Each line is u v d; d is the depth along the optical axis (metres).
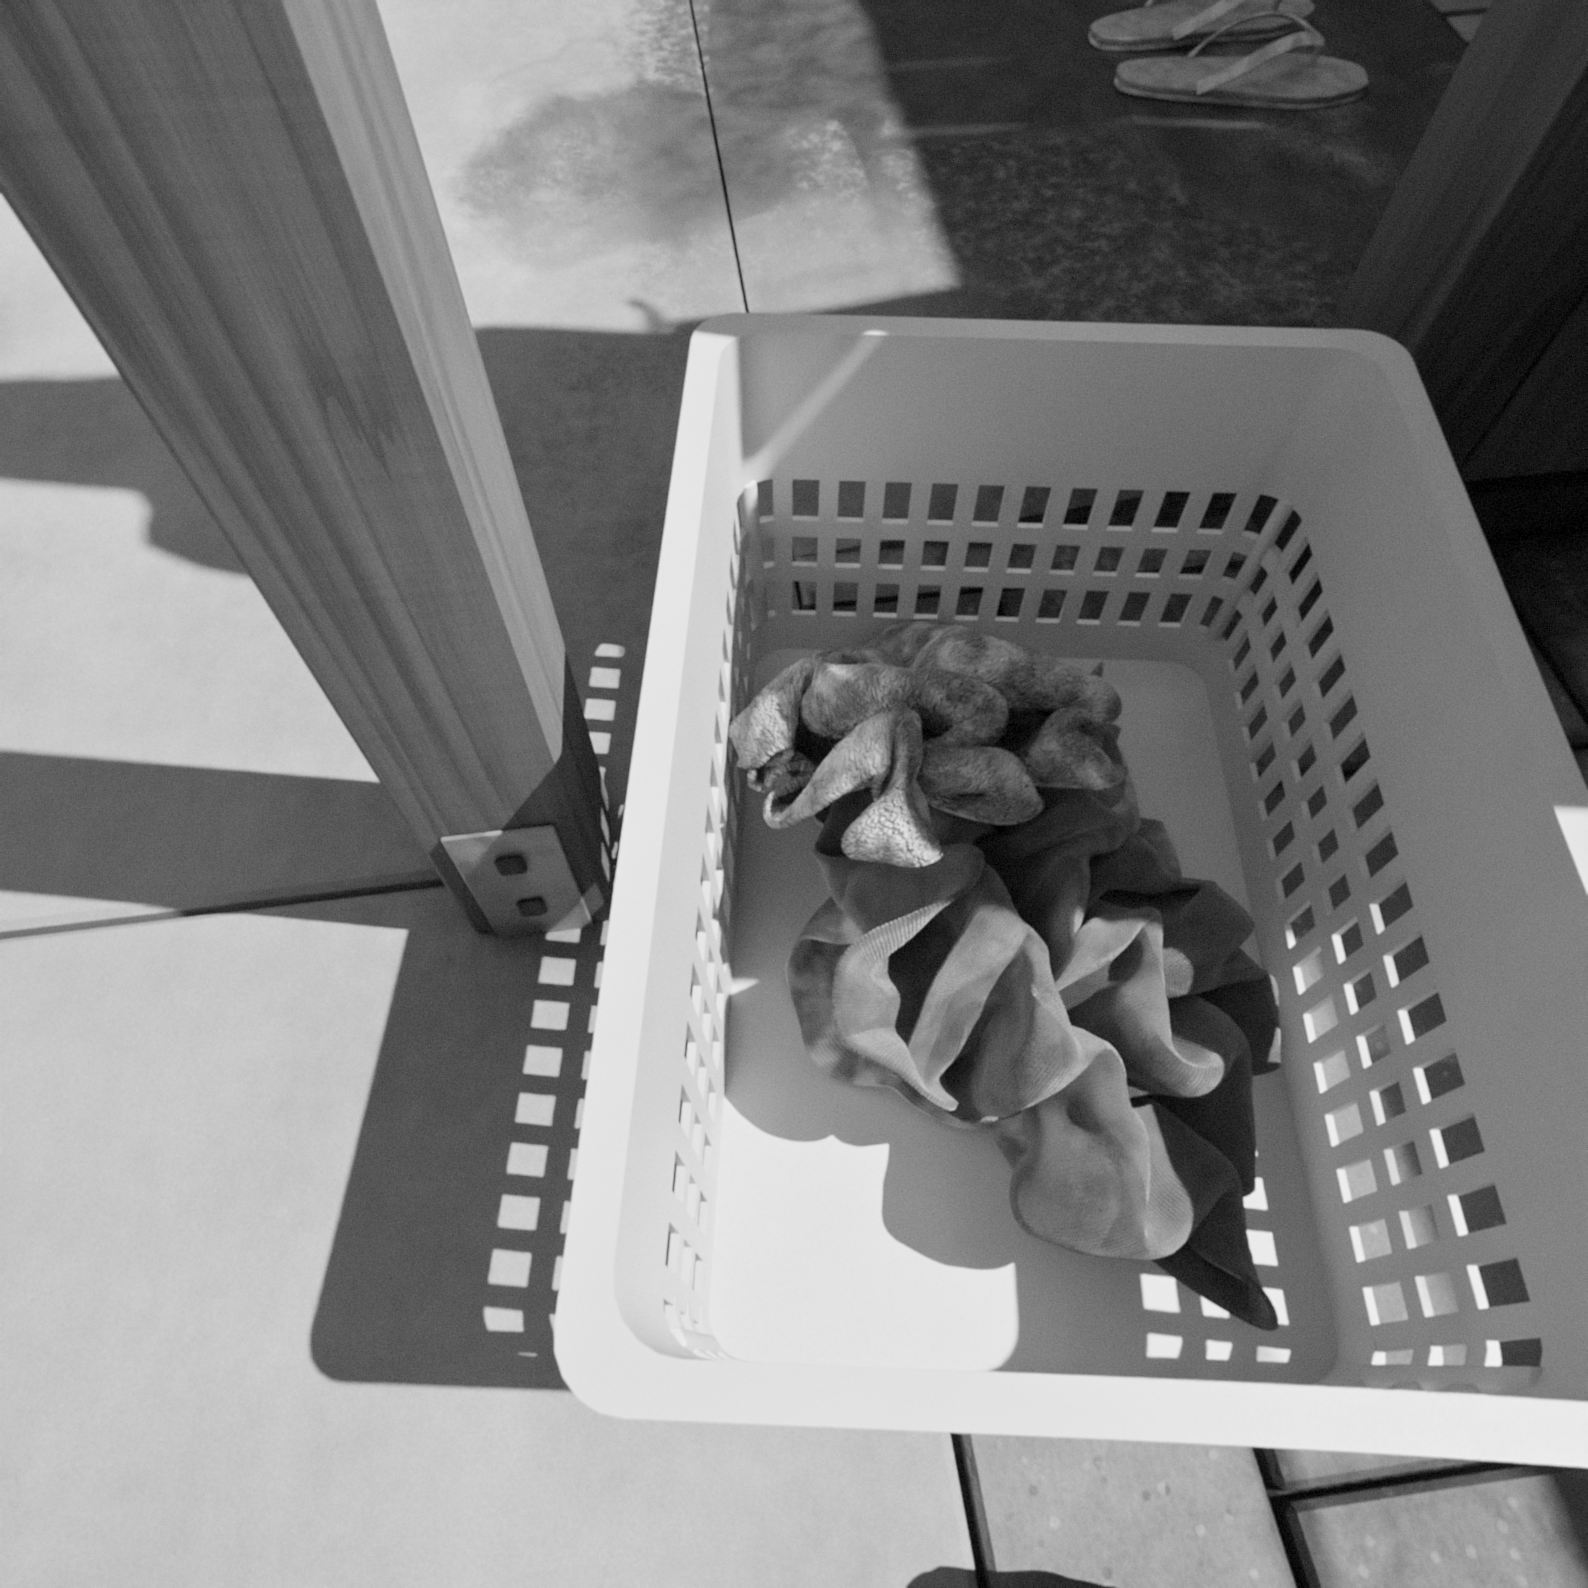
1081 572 0.708
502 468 0.438
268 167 0.269
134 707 0.758
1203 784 0.725
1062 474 0.641
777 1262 0.568
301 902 0.696
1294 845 0.624
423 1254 0.573
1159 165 1.045
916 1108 0.604
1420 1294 0.486
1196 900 0.557
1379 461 0.557
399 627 0.419
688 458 0.518
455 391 0.360
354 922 0.673
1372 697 0.551
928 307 0.972
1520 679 0.452
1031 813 0.503
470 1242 0.577
